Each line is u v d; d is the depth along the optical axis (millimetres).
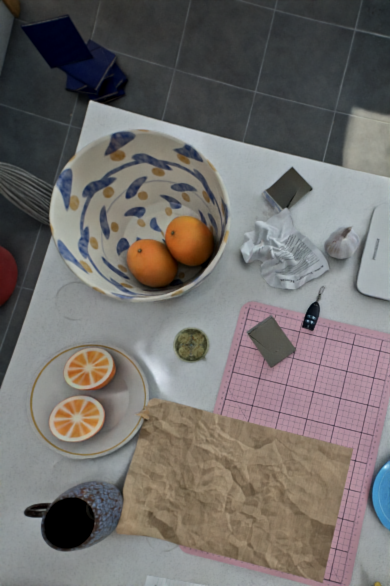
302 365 580
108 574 551
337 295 596
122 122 627
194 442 568
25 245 1555
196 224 523
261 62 1639
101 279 524
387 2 1664
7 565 553
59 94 1623
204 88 1628
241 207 612
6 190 1395
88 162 525
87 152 517
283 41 1649
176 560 552
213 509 555
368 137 1604
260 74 1634
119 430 563
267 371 579
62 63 1531
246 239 595
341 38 1649
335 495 557
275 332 574
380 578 549
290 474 561
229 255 603
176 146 524
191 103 1621
